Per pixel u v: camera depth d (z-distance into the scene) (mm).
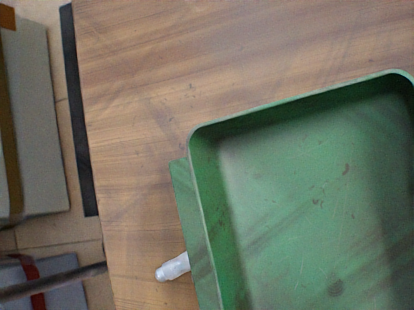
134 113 332
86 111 347
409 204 261
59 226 1412
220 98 309
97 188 342
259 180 295
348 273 273
